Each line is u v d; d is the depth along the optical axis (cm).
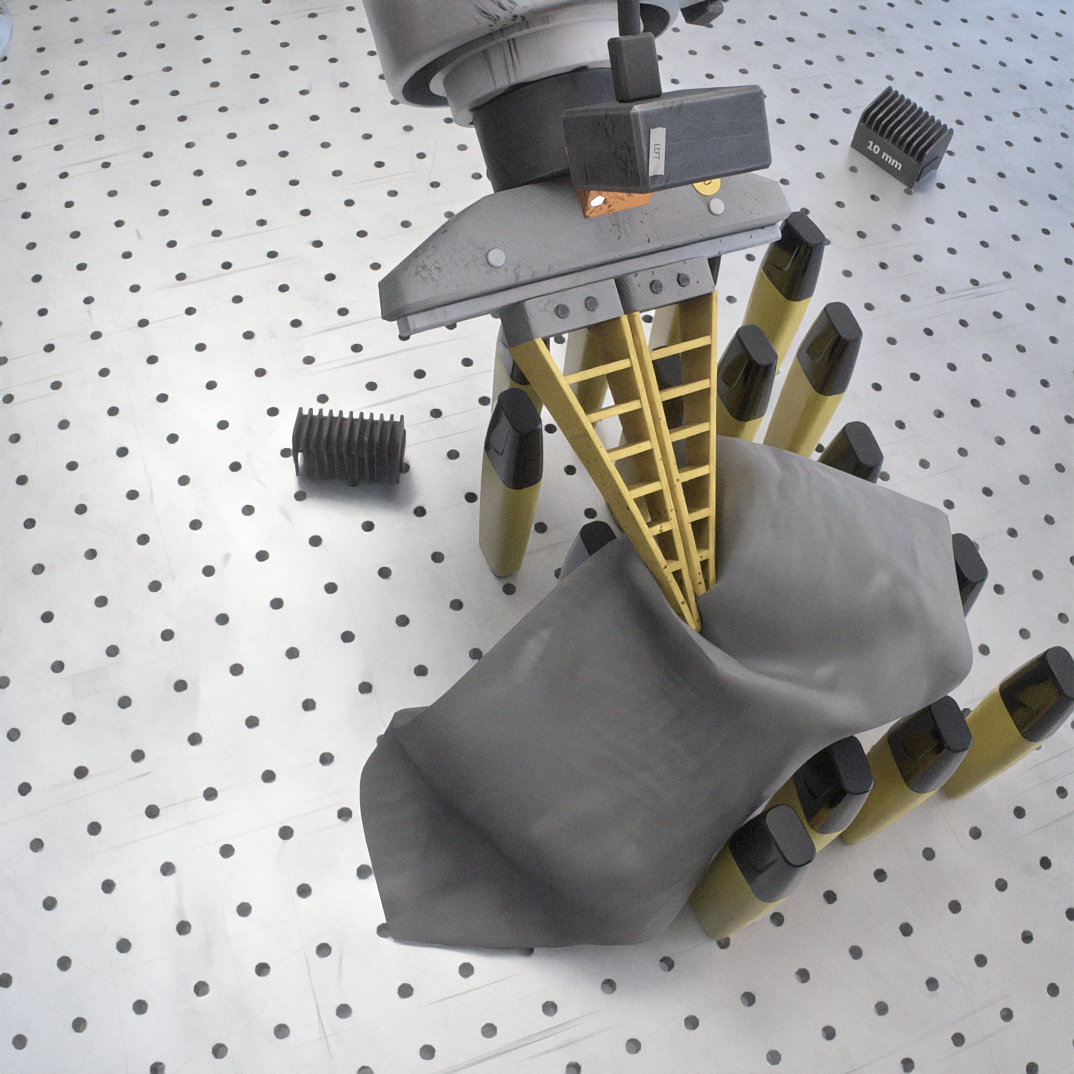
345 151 67.6
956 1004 46.3
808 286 53.5
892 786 43.8
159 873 46.5
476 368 60.4
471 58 35.5
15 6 73.0
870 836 48.3
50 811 47.2
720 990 46.0
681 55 74.8
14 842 46.4
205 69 70.6
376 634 52.6
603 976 46.0
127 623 51.8
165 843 47.1
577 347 54.1
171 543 54.0
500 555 52.6
